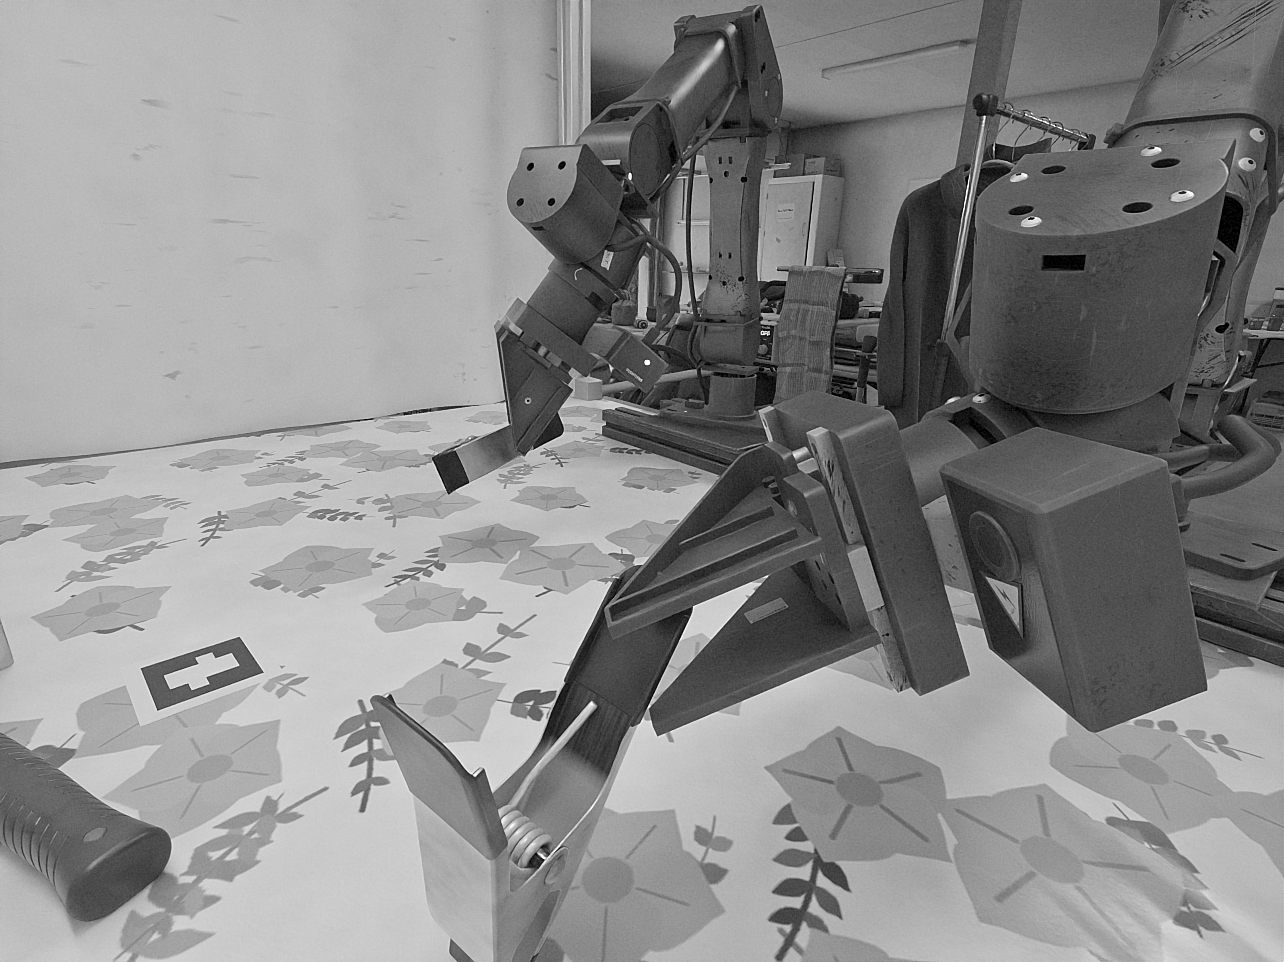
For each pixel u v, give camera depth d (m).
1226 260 0.216
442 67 0.996
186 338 0.875
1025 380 0.212
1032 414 0.231
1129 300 0.184
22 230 0.751
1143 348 0.193
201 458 0.837
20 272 0.760
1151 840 0.319
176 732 0.370
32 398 0.798
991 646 0.209
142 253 0.818
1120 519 0.154
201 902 0.276
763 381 3.807
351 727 0.377
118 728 0.372
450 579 0.549
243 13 0.830
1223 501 3.586
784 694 0.416
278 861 0.295
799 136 8.571
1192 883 0.298
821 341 2.366
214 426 0.925
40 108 0.732
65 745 0.359
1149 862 0.307
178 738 0.366
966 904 0.284
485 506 0.707
